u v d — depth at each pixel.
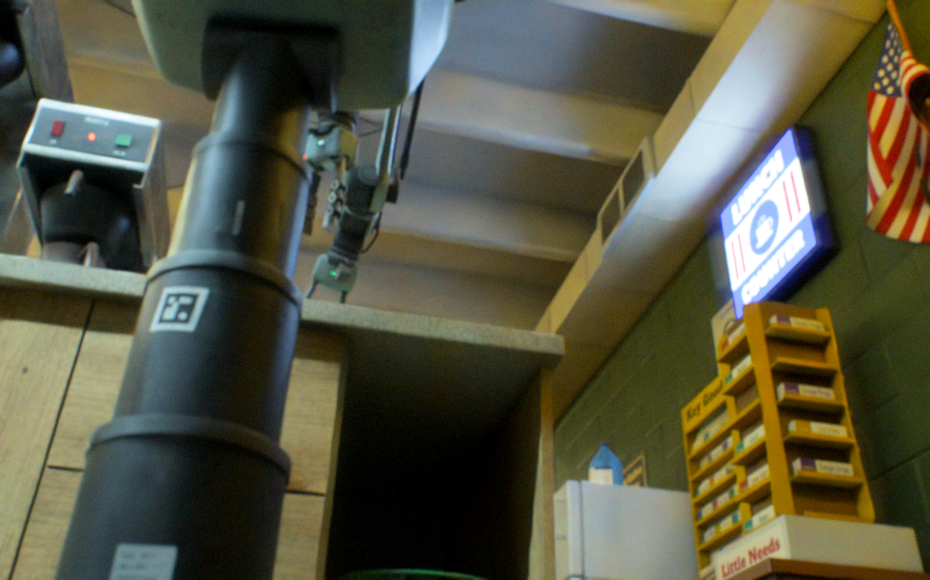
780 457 2.543
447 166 4.646
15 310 1.212
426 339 1.335
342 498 1.943
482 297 5.486
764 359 2.714
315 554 1.143
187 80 1.052
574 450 5.561
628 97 4.192
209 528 0.639
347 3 0.951
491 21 3.822
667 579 3.504
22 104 1.960
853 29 3.101
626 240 4.206
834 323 3.058
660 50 3.941
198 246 0.783
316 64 0.945
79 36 3.657
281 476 0.719
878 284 2.856
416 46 1.028
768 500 2.599
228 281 0.753
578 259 4.737
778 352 2.750
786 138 3.397
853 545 2.349
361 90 1.060
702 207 3.978
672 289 4.448
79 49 3.636
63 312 1.228
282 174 0.850
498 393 1.489
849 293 3.000
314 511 1.172
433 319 1.347
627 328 4.917
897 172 2.814
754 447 2.620
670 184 3.845
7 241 1.807
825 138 3.288
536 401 1.391
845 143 3.156
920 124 2.595
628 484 4.614
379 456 1.743
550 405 1.367
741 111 3.456
